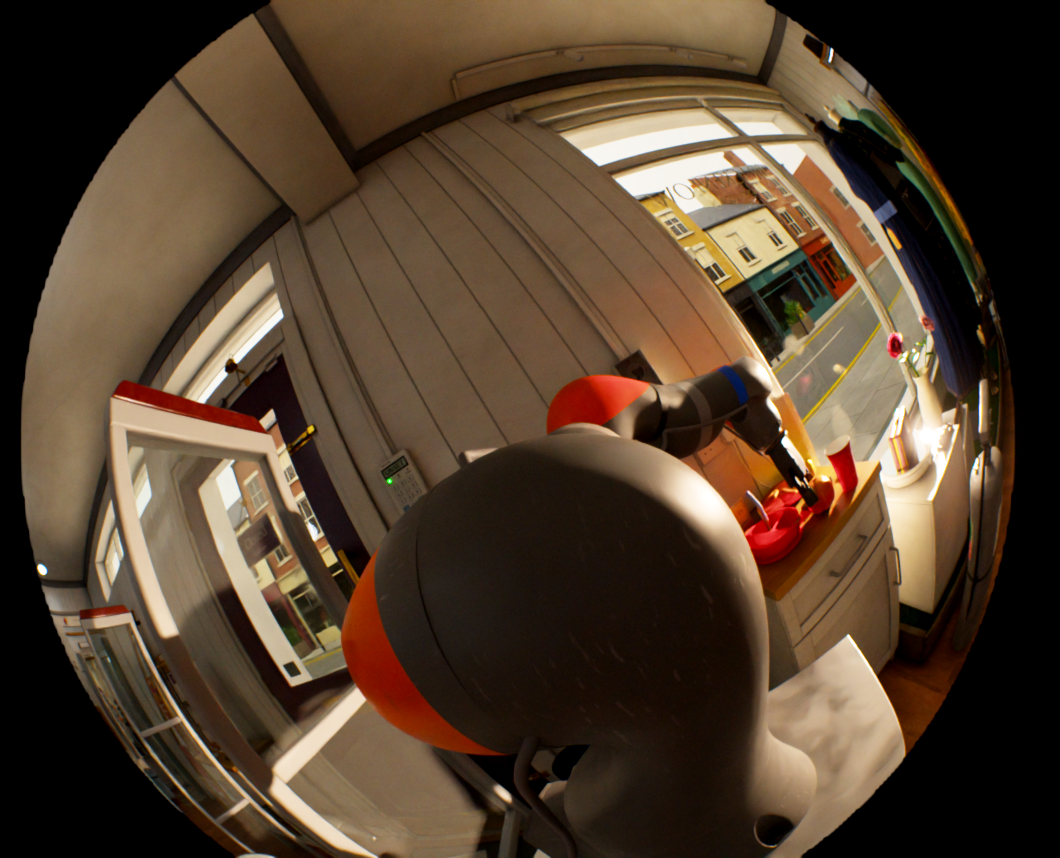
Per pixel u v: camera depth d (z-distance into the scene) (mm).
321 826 139
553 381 1032
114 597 1129
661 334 1024
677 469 151
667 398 582
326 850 506
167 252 806
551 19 721
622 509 127
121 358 923
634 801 116
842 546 532
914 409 929
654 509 127
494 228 1101
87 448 913
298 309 1129
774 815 82
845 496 564
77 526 968
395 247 1122
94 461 1037
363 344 1088
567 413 542
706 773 102
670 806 102
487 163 1142
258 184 944
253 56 240
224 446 412
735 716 107
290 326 1103
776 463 651
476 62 926
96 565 1198
